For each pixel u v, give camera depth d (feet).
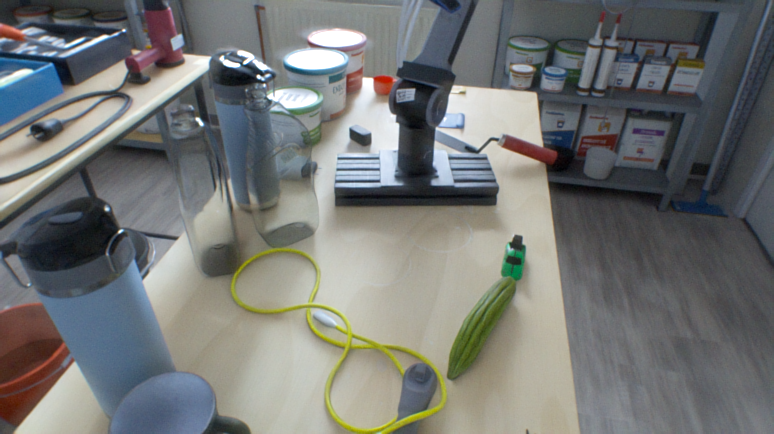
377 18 7.201
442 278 2.413
